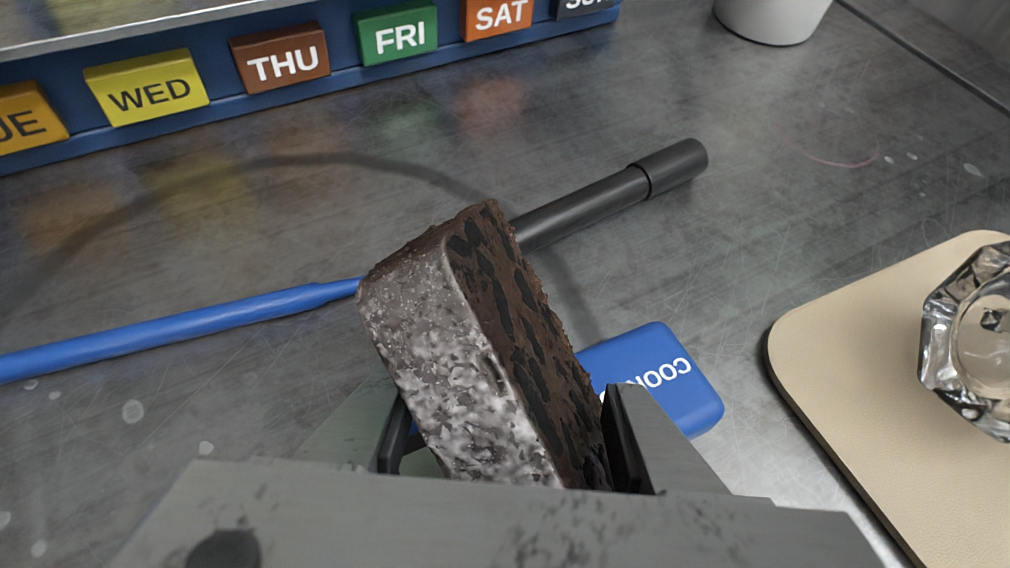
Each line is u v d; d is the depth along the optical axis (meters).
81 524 0.169
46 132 0.228
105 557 0.164
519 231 0.227
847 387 0.211
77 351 0.190
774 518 0.061
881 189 0.282
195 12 0.206
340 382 0.201
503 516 0.058
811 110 0.315
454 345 0.096
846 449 0.196
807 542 0.058
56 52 0.216
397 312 0.097
